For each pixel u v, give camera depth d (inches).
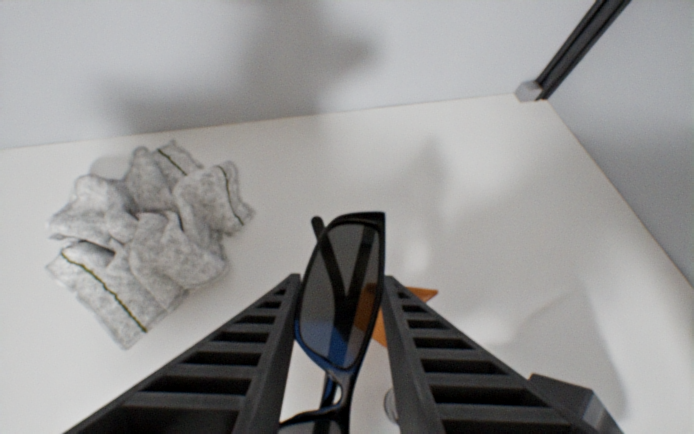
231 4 14.19
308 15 15.40
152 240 13.14
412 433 2.71
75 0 12.73
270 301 4.08
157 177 16.00
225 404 2.48
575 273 17.15
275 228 16.89
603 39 19.48
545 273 17.00
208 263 13.92
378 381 13.83
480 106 22.88
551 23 19.21
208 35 15.10
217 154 18.86
